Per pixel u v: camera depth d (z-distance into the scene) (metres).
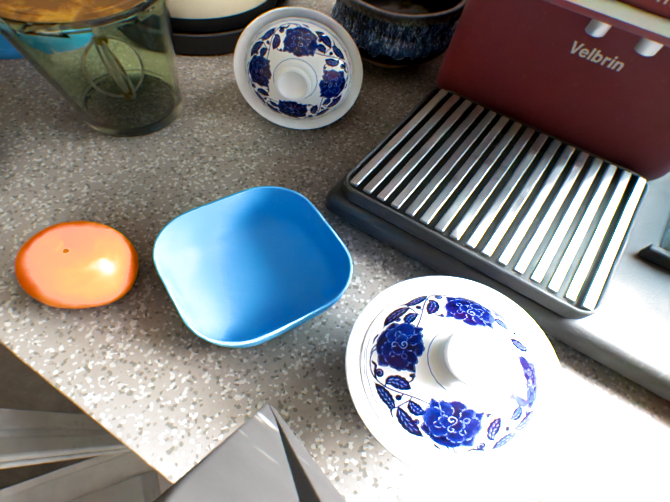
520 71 0.275
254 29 0.285
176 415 0.217
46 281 0.201
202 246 0.259
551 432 0.167
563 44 0.248
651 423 0.235
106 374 0.225
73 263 0.204
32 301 0.243
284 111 0.321
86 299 0.211
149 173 0.302
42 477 0.811
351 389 0.170
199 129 0.330
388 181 0.274
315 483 0.059
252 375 0.231
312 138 0.335
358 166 0.263
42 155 0.302
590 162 0.291
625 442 0.228
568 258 0.236
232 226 0.264
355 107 0.359
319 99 0.307
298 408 0.224
